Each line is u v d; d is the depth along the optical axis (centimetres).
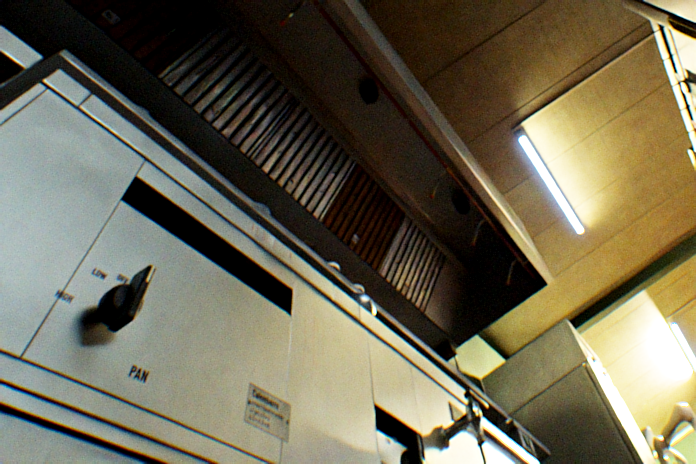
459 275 292.1
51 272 45.5
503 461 113.5
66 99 59.0
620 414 267.2
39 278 44.3
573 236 369.5
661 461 301.3
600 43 299.9
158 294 54.2
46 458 37.9
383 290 234.3
